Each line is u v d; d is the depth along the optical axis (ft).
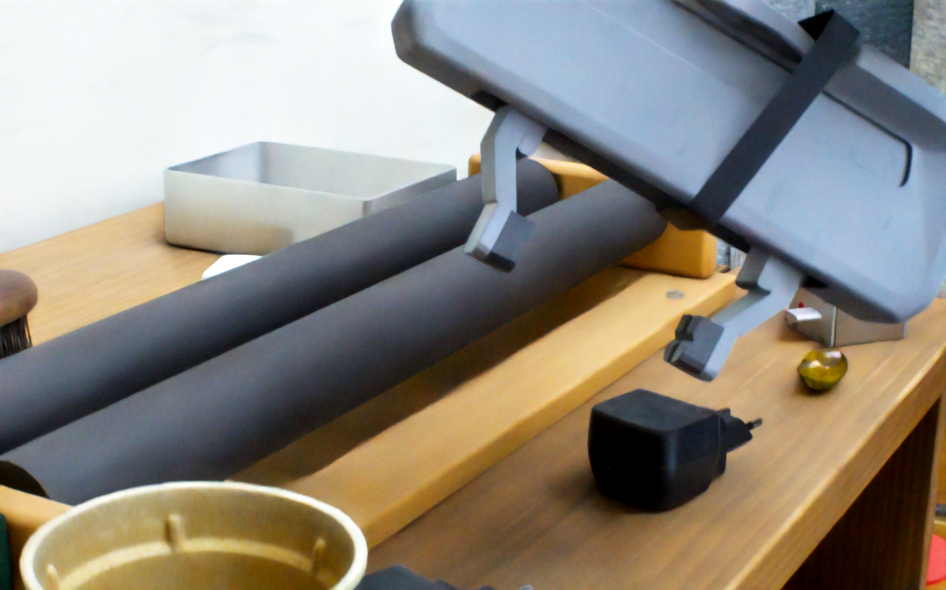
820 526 2.340
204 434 1.952
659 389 2.692
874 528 3.284
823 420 2.563
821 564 3.364
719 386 2.707
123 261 3.393
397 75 4.803
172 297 2.329
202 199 3.421
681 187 1.728
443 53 1.674
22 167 3.529
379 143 4.779
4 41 3.416
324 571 1.562
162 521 1.607
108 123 3.749
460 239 2.891
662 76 1.719
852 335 2.903
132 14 3.756
